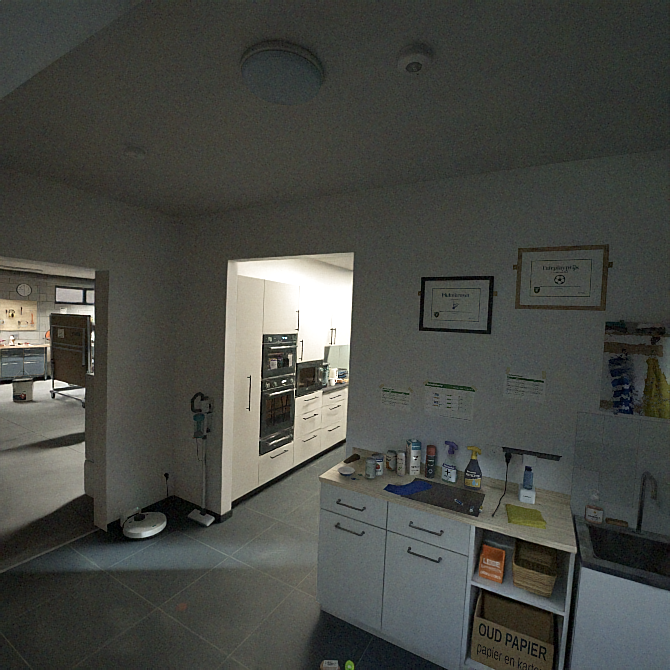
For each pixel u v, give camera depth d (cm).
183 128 173.2
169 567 257.9
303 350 427.3
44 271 878.4
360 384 251.4
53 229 252.0
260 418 370.2
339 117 159.1
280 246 283.5
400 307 236.8
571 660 154.7
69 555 263.4
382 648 199.9
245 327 341.2
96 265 278.9
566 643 172.7
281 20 106.7
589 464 186.8
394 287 238.6
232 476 336.2
